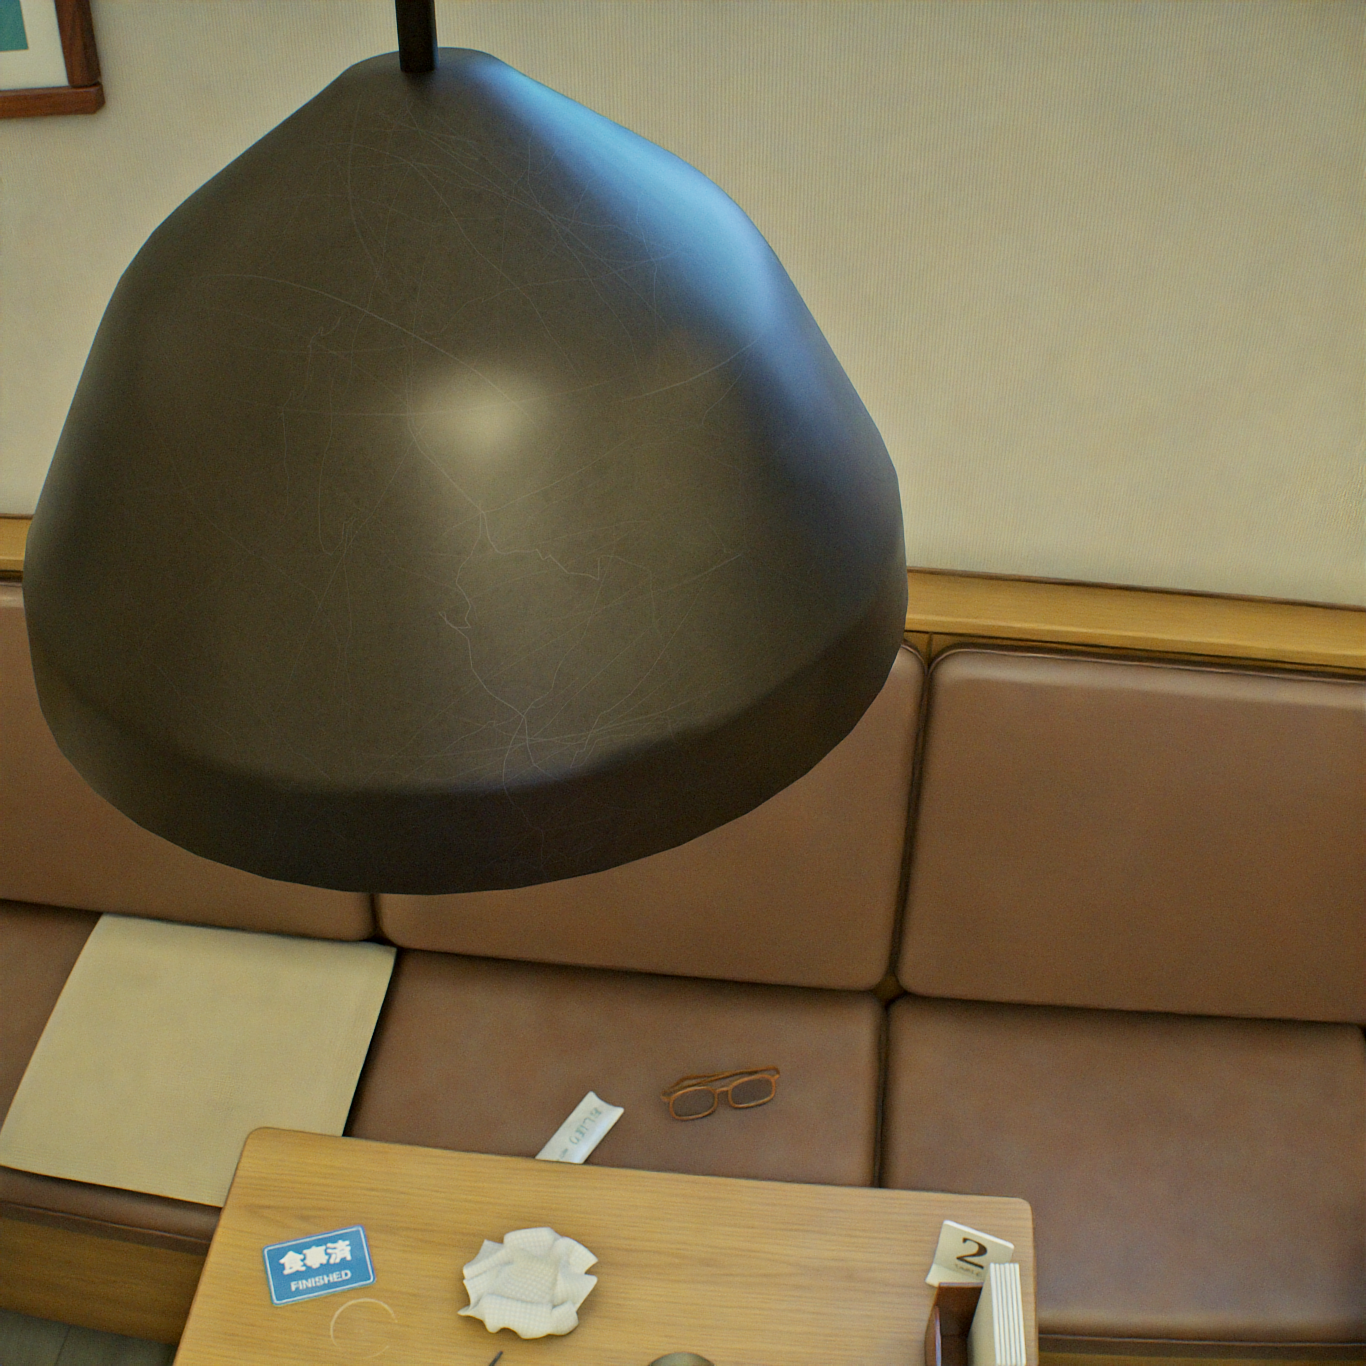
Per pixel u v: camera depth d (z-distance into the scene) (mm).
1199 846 1629
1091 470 1526
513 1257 1281
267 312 417
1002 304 1424
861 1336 1239
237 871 1817
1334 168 1287
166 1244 1666
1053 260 1389
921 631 1602
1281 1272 1569
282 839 442
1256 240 1344
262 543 418
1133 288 1395
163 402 428
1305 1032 1813
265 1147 1377
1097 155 1317
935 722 1606
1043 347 1447
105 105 1389
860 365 1486
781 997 1873
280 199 429
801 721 472
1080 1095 1750
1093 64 1263
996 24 1253
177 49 1347
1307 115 1260
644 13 1287
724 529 444
